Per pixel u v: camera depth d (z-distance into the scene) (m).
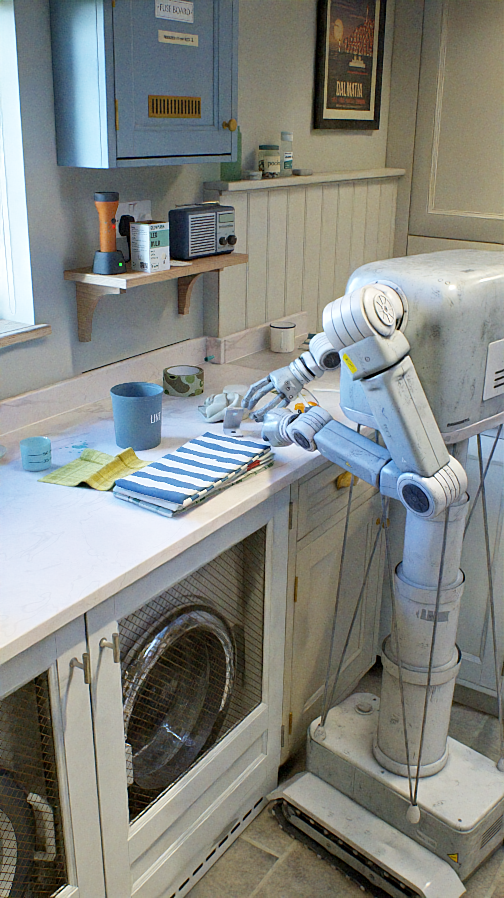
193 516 1.578
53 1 1.814
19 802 1.420
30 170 1.888
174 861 1.777
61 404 2.098
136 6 1.840
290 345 2.679
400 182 3.331
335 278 3.073
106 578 1.361
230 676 1.932
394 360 1.375
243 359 2.603
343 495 2.094
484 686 2.413
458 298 1.385
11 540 1.475
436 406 1.443
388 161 3.332
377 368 1.385
